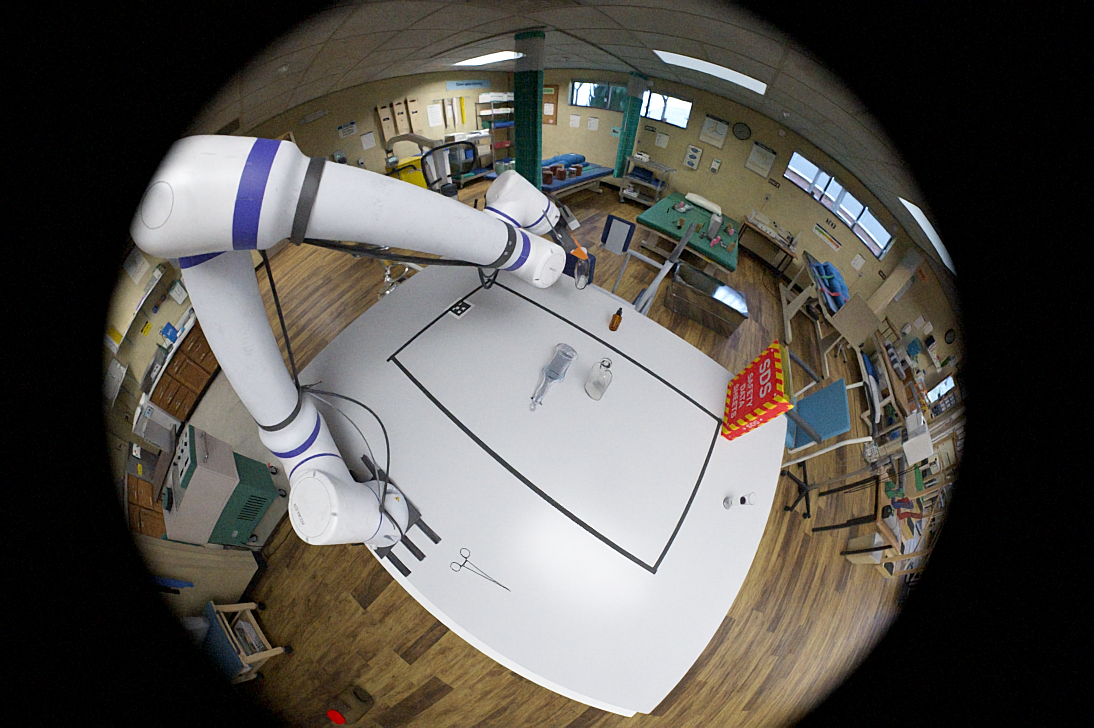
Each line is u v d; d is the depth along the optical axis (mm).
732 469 680
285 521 1119
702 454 712
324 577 983
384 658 756
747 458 696
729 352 1973
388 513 502
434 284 1084
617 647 422
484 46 1095
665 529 601
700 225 2121
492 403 795
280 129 986
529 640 444
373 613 926
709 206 2651
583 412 786
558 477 685
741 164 2118
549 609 495
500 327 950
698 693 567
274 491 1084
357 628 840
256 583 758
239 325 190
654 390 830
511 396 808
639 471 692
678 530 596
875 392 568
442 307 1005
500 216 474
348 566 1063
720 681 583
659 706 569
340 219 167
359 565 1081
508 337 927
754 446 717
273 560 931
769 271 2971
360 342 913
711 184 2732
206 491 536
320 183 127
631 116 2312
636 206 3548
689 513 620
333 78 744
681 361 896
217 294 139
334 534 324
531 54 939
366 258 2635
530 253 429
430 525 601
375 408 770
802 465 1352
